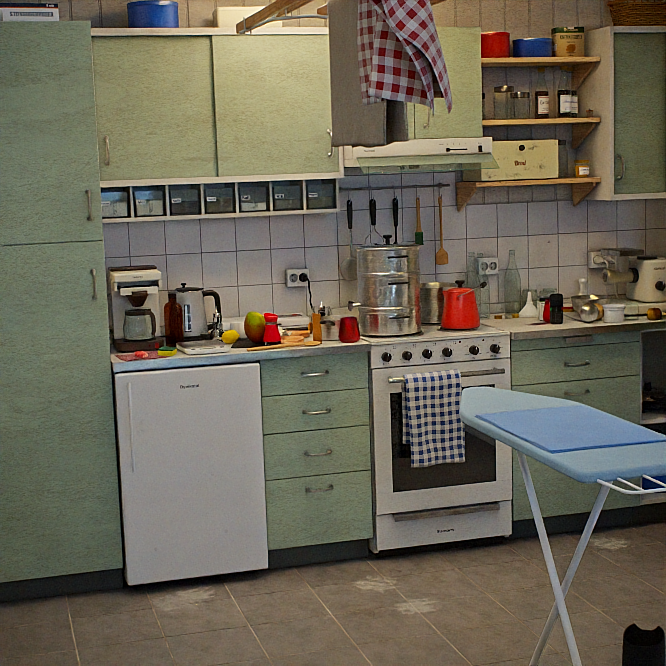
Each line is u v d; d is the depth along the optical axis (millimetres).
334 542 5014
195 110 4848
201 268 5221
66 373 4555
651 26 5311
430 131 5076
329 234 5357
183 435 4667
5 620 4482
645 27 5304
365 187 5335
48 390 4545
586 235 5694
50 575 4632
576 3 5549
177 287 5203
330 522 4913
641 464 2897
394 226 5433
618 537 5201
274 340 4762
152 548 4688
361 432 4902
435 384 4857
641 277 5407
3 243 4436
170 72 4803
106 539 4674
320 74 4947
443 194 5477
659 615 4312
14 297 4470
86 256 4522
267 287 5310
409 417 4841
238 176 4901
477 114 5123
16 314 4479
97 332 4567
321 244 5352
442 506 5016
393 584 4720
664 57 5375
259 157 4921
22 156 4417
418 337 4942
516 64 5373
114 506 4666
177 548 4715
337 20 3515
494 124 5255
